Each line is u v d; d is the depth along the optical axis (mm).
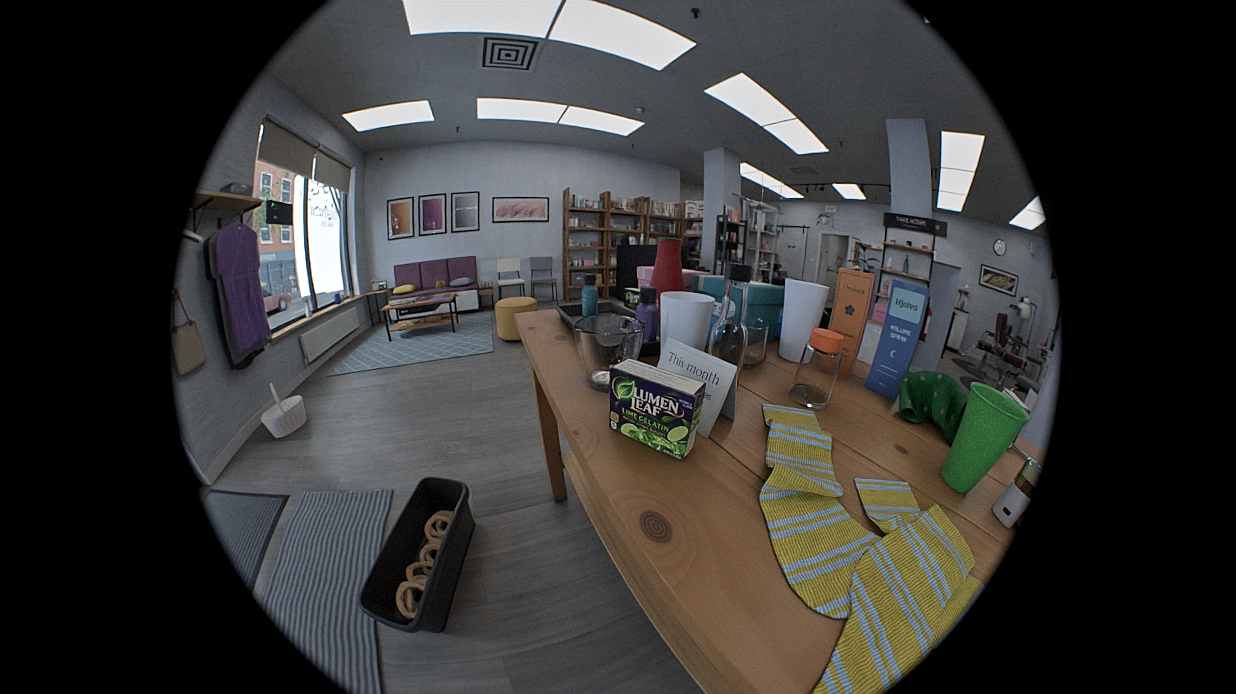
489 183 3624
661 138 3566
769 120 2330
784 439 220
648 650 384
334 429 1008
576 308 692
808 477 156
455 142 3081
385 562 390
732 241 3943
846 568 87
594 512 657
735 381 240
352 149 1930
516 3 778
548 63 1622
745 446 228
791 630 65
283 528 329
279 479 509
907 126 1069
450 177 3279
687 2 813
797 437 216
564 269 4647
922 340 1636
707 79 1800
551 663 333
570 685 275
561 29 1150
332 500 594
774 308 496
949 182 1439
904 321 246
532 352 446
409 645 253
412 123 2120
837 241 6728
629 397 232
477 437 1238
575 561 674
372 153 2428
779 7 619
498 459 1109
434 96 1725
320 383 1430
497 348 2462
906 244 1506
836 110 1581
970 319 2232
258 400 758
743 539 134
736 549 128
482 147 3329
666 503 172
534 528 785
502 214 3907
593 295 628
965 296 2293
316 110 904
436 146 2955
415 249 3400
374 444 1011
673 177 5123
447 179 3267
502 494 917
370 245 2968
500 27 1000
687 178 5821
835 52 807
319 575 282
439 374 1868
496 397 1633
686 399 195
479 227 3792
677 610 100
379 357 2062
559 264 4685
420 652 248
